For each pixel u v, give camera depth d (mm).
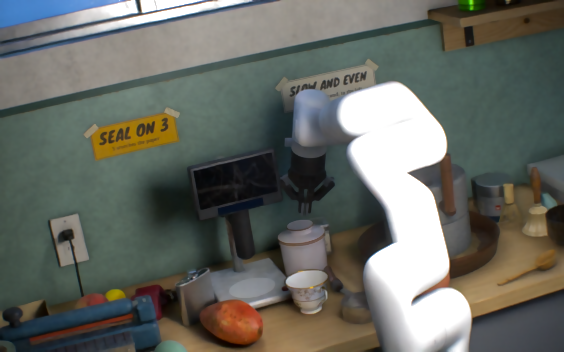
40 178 2233
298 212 2438
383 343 1621
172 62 2251
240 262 2275
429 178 2230
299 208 2206
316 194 2189
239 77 2305
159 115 2273
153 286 2178
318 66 2353
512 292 2019
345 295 2048
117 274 2347
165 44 2235
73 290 2326
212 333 2011
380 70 2401
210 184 2061
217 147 2335
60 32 2220
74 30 2227
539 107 2558
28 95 2176
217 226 2387
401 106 1729
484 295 2019
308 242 2212
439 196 2118
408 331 1576
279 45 2312
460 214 2157
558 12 2483
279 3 2285
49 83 2183
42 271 2292
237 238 2129
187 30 2241
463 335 1653
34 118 2193
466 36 2422
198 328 2086
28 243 2265
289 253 2232
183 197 2343
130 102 2247
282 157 2388
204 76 2280
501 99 2518
